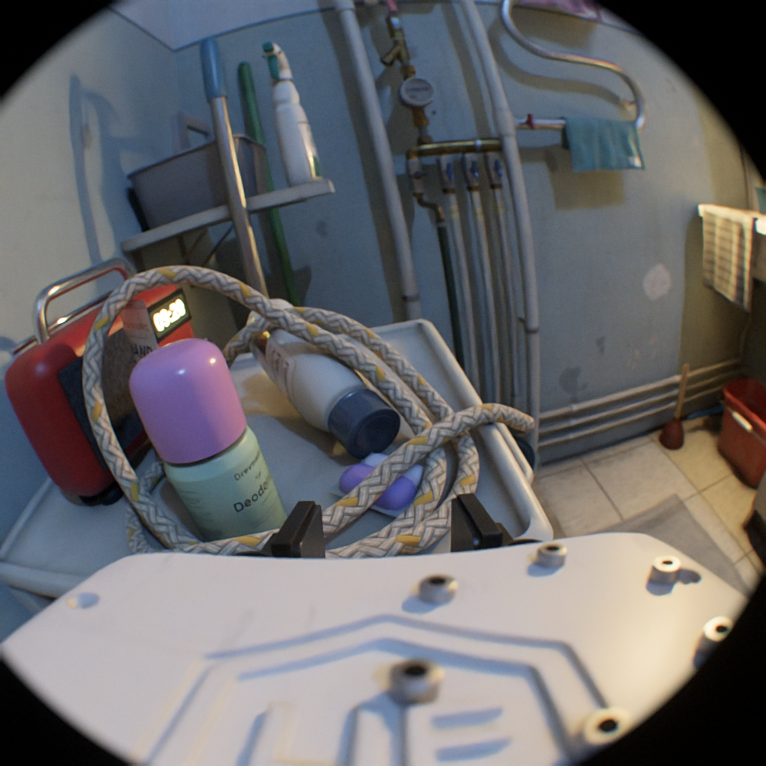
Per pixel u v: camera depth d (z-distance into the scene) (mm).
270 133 794
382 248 924
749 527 653
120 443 249
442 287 968
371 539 175
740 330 1029
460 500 125
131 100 500
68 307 370
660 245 909
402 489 197
